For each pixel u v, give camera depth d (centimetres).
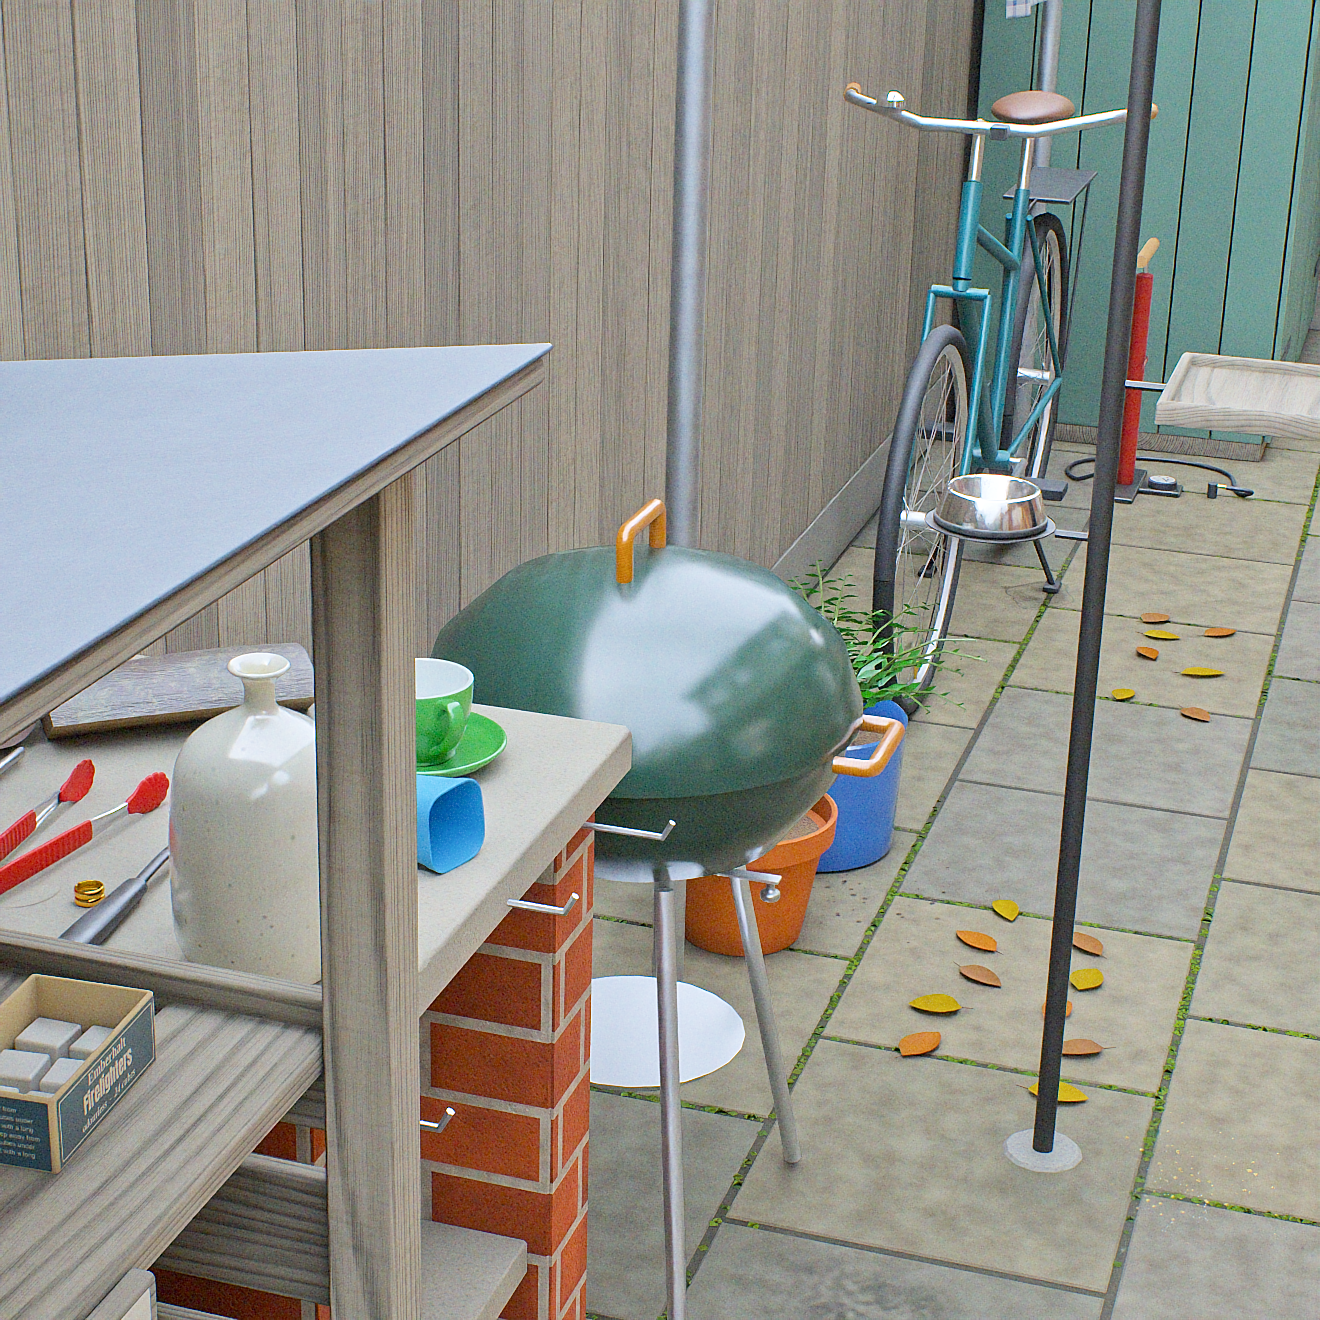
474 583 319.8
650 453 386.5
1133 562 528.3
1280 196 580.5
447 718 199.2
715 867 254.5
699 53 294.1
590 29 334.3
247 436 120.9
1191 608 501.8
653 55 362.0
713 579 256.0
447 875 184.6
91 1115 134.6
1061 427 614.6
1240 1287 283.9
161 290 231.0
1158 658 474.4
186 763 162.9
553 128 325.8
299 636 270.5
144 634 95.9
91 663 92.3
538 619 249.8
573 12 327.3
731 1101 319.0
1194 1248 290.9
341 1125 145.6
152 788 192.9
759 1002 291.2
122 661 94.5
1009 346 491.3
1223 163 581.9
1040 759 426.9
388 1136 144.8
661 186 373.8
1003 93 591.8
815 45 451.7
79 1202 129.1
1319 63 587.3
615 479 371.2
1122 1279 284.8
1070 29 582.2
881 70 505.4
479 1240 219.9
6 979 151.3
